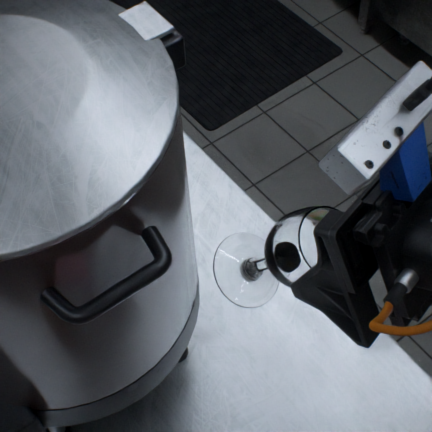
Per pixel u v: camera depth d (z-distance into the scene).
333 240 0.451
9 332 0.622
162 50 0.644
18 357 0.659
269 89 2.444
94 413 0.782
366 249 0.477
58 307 0.568
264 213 1.071
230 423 0.900
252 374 0.935
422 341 1.935
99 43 0.630
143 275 0.581
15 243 0.536
